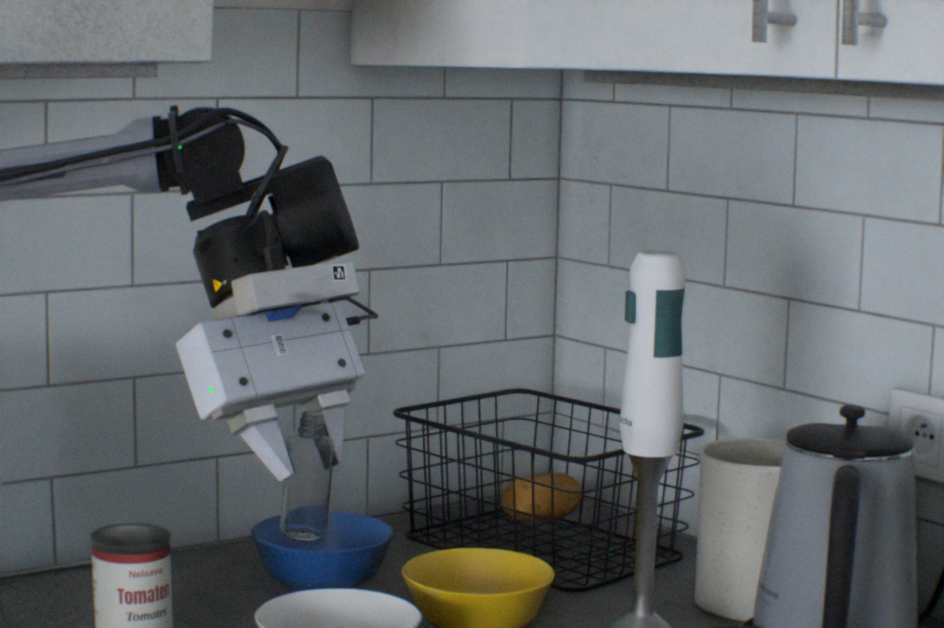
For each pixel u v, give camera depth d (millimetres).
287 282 1091
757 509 1544
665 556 1786
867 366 1622
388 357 1890
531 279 2002
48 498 1653
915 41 1135
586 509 1975
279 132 1761
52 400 1641
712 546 1577
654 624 1450
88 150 1109
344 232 1146
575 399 1901
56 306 1630
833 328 1657
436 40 1661
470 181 1927
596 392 1979
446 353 1940
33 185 1106
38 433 1636
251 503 1805
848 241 1631
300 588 1593
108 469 1693
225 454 1777
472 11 1607
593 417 1987
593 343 1979
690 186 1817
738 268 1765
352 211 1832
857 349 1632
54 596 1578
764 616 1434
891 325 1592
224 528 1788
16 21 1228
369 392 1881
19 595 1573
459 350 1951
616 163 1917
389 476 1914
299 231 1139
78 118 1615
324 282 1112
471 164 1923
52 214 1613
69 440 1659
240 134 1115
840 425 1451
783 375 1721
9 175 1073
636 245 1900
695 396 1836
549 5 1475
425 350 1921
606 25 1413
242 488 1795
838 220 1640
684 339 1844
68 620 1510
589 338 1983
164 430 1726
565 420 2032
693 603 1625
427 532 1802
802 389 1699
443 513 1776
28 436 1630
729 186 1766
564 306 2018
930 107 1529
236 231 1136
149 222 1682
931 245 1543
